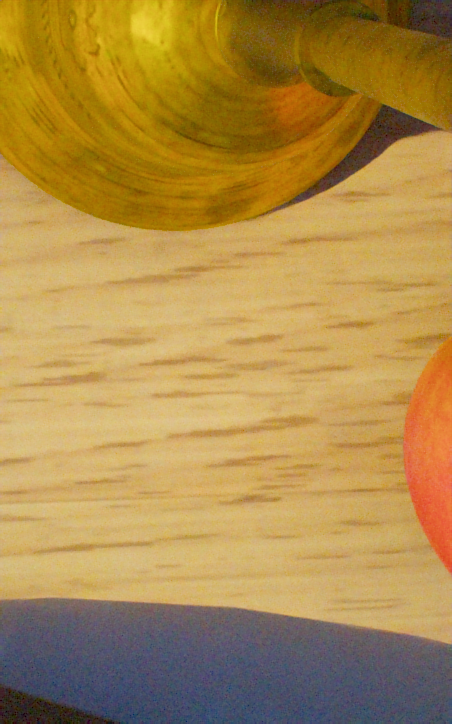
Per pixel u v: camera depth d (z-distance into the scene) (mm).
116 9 250
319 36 199
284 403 322
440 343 324
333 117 260
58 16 263
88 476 319
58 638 60
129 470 320
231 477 323
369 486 327
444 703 58
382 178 316
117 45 251
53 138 291
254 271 316
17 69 287
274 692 57
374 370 323
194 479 322
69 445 317
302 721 55
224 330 317
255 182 298
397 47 172
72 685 56
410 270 320
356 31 188
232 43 230
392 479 328
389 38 177
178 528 323
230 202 301
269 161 263
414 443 293
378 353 322
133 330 315
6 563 320
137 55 250
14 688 56
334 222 316
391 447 326
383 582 331
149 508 322
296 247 316
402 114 314
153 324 315
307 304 319
